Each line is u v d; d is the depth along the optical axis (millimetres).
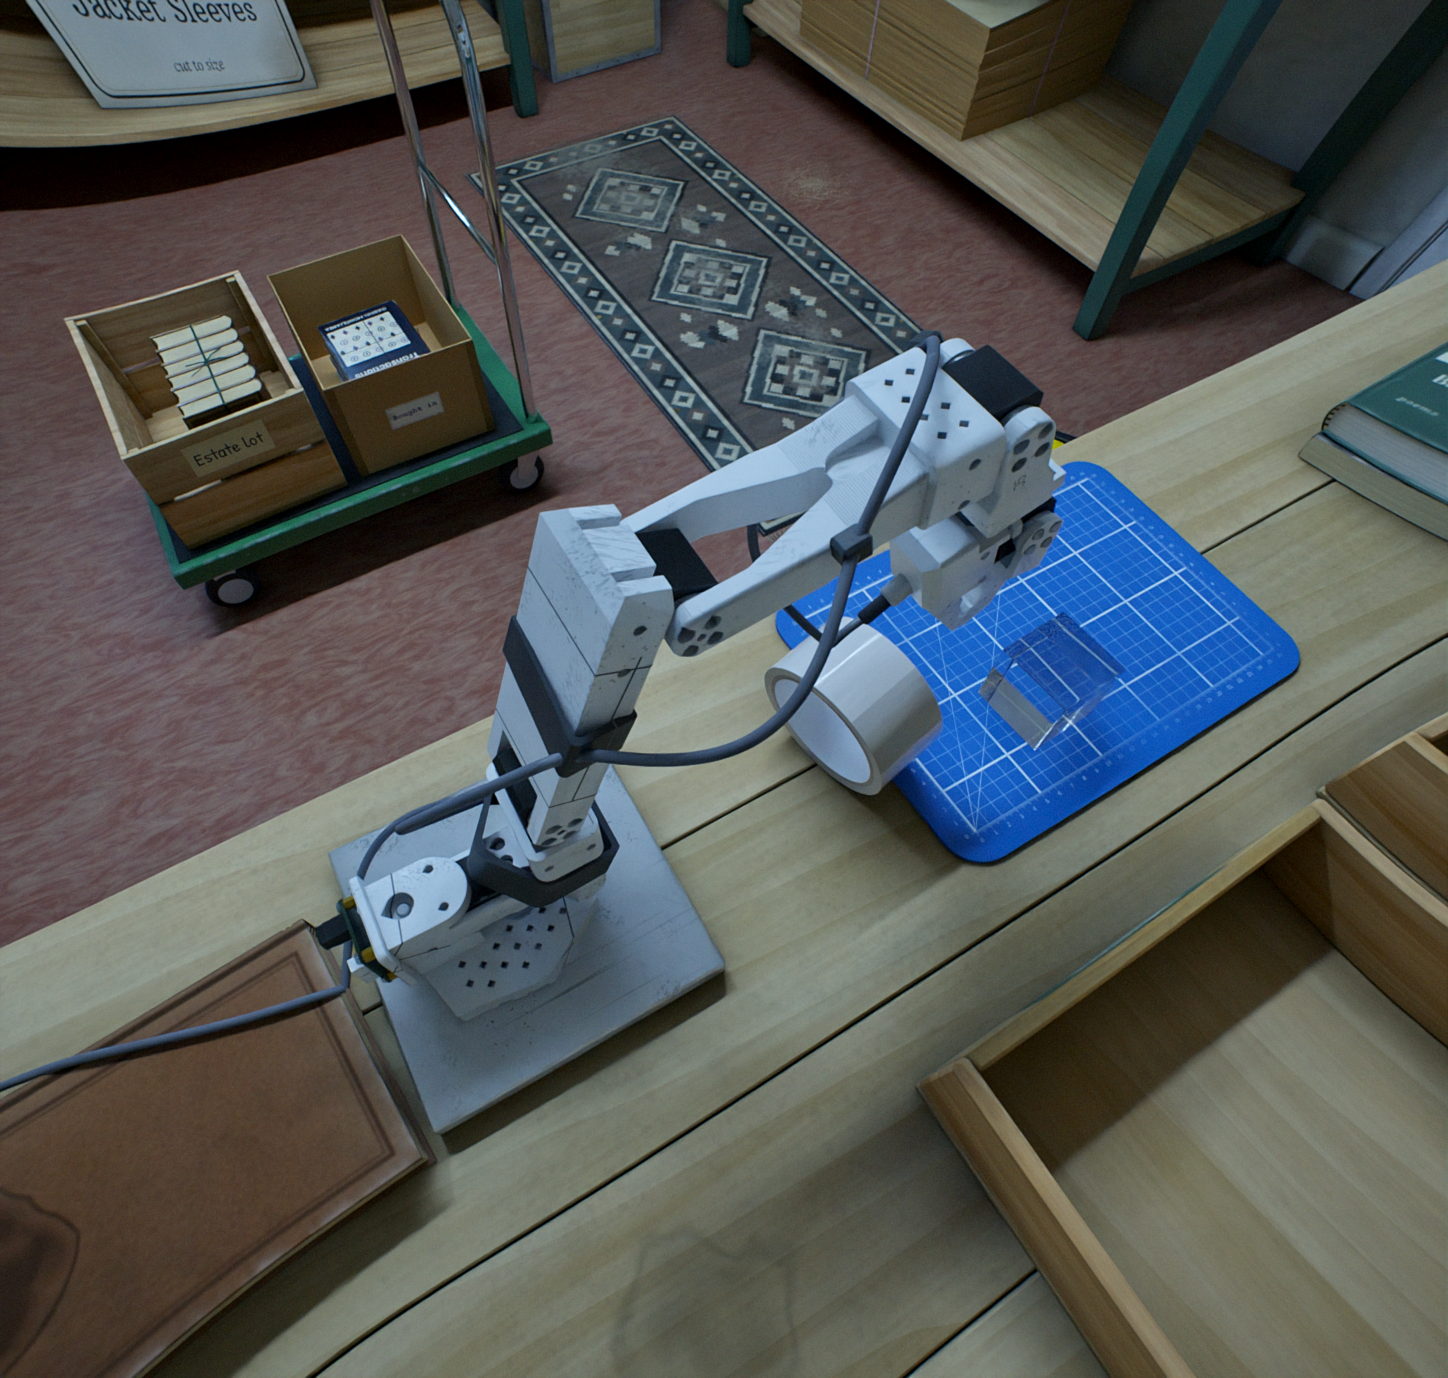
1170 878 488
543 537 276
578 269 2188
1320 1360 377
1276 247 2189
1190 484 645
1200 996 447
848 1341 378
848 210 2343
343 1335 379
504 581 1683
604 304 2115
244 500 1483
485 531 1747
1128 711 540
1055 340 2066
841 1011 451
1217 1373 371
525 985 426
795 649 476
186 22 2182
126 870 1378
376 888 391
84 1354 359
